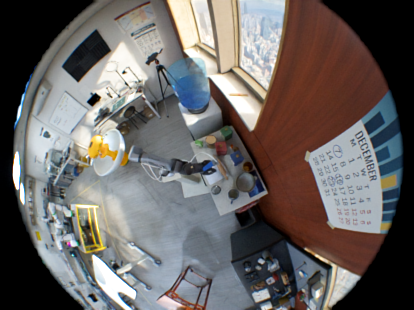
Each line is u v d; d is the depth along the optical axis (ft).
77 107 4.186
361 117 0.279
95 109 5.464
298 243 1.738
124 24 1.919
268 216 3.667
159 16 2.409
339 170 0.649
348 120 0.421
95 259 2.276
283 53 0.688
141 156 1.634
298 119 1.042
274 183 2.376
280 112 1.302
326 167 0.829
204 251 4.693
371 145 0.235
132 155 1.635
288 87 0.938
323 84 0.512
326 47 0.245
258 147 2.517
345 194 0.577
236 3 0.870
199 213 5.336
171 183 5.980
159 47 4.289
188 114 3.243
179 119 7.127
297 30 0.341
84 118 5.318
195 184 5.748
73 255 2.320
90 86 3.870
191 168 2.145
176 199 5.693
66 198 7.384
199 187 5.676
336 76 0.342
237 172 3.022
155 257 4.789
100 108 5.336
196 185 5.726
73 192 7.284
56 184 5.704
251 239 3.112
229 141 3.307
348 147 0.494
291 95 0.963
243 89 2.741
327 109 0.603
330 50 0.232
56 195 6.916
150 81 6.200
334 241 0.653
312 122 0.854
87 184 7.072
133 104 7.148
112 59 3.442
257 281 1.836
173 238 5.083
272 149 1.947
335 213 0.716
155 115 7.537
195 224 5.193
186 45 4.002
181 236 5.077
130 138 7.405
